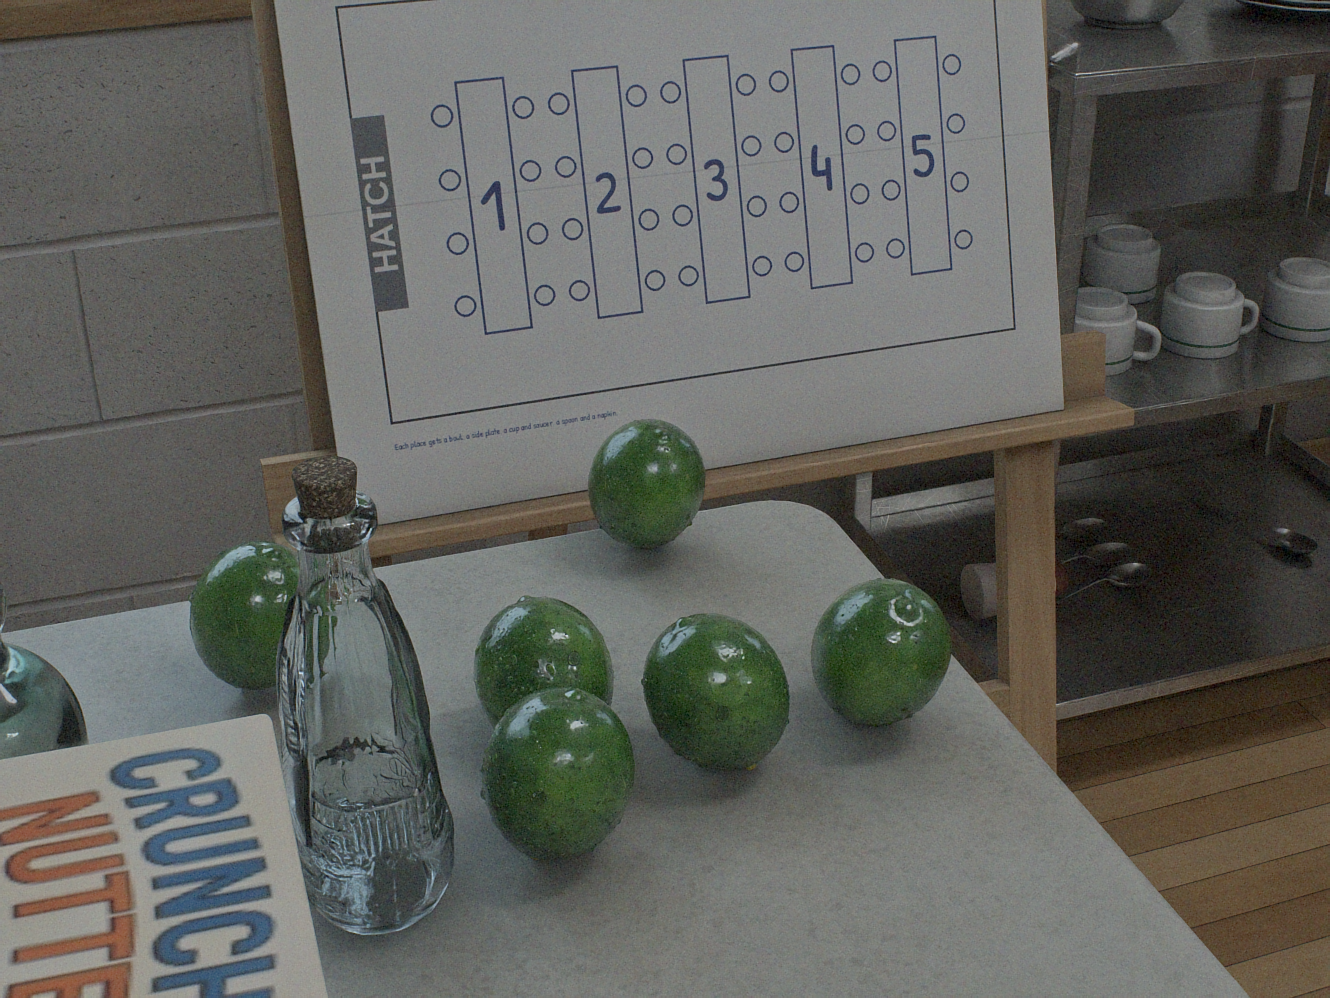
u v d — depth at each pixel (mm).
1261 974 1628
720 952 622
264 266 1777
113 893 203
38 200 1672
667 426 842
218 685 771
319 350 1197
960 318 1313
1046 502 1417
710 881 656
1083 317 1677
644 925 635
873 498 2103
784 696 693
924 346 1308
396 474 1200
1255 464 2227
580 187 1204
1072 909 640
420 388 1195
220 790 220
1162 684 1809
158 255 1735
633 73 1201
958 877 656
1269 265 1951
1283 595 1948
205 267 1757
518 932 632
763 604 828
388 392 1188
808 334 1277
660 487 827
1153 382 1677
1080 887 650
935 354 1312
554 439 1231
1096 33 1565
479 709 755
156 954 194
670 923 636
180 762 226
